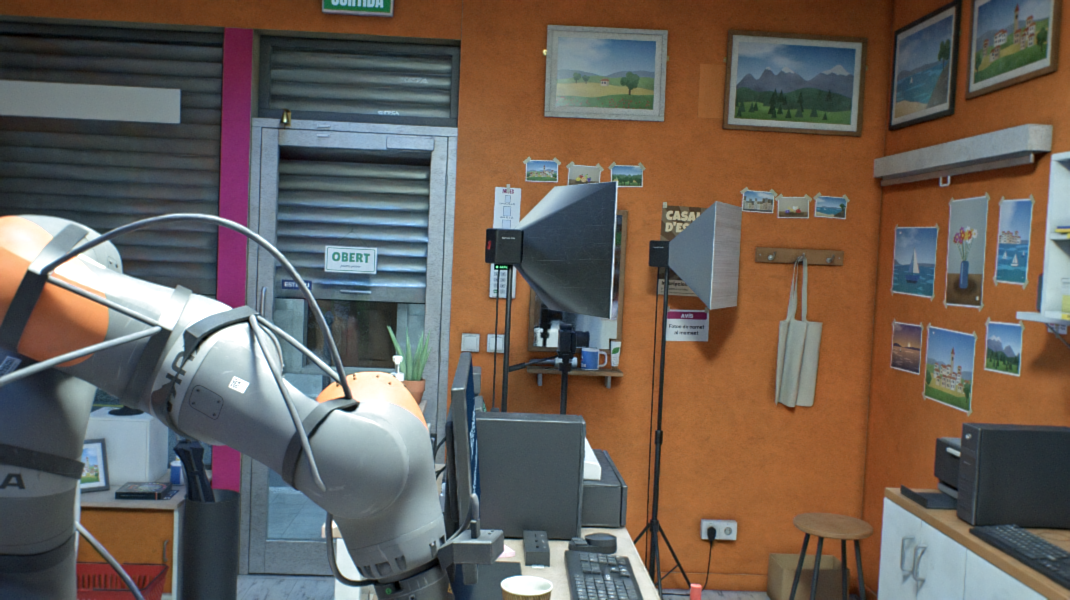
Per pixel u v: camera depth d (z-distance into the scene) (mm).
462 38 4506
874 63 4599
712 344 4632
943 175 3881
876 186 4630
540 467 2161
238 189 4494
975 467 2627
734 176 4596
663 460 4650
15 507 988
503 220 4556
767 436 4668
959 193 3860
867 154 4620
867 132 4615
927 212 4135
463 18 4501
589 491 2281
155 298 976
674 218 4592
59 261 913
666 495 4660
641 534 4336
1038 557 2317
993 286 3571
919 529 2806
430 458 994
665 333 4268
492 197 4549
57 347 941
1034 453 2628
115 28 4563
